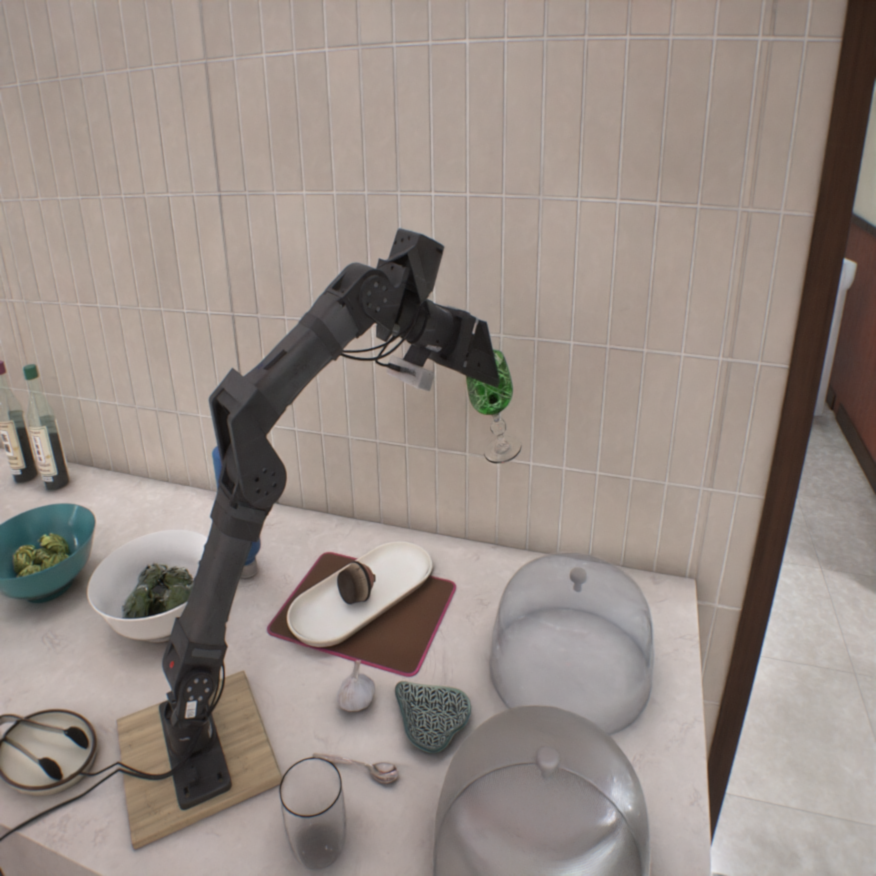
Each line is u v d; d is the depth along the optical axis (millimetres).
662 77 956
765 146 943
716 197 992
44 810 852
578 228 1082
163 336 1450
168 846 813
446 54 1046
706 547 1208
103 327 1500
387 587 1239
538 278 1135
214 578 845
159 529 1431
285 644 1127
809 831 1767
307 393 1377
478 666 1074
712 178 984
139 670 1076
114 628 1067
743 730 2079
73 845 811
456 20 1022
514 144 1065
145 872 783
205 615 851
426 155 1118
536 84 1020
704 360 1089
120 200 1356
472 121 1073
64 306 1518
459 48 1036
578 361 1164
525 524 1319
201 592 852
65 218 1423
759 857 1716
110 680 1057
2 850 870
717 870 1696
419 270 897
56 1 1234
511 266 1142
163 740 937
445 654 1099
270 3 1105
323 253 1249
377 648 1112
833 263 961
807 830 1770
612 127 1006
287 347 834
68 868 808
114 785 888
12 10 1274
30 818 836
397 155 1136
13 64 1322
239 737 943
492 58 1026
